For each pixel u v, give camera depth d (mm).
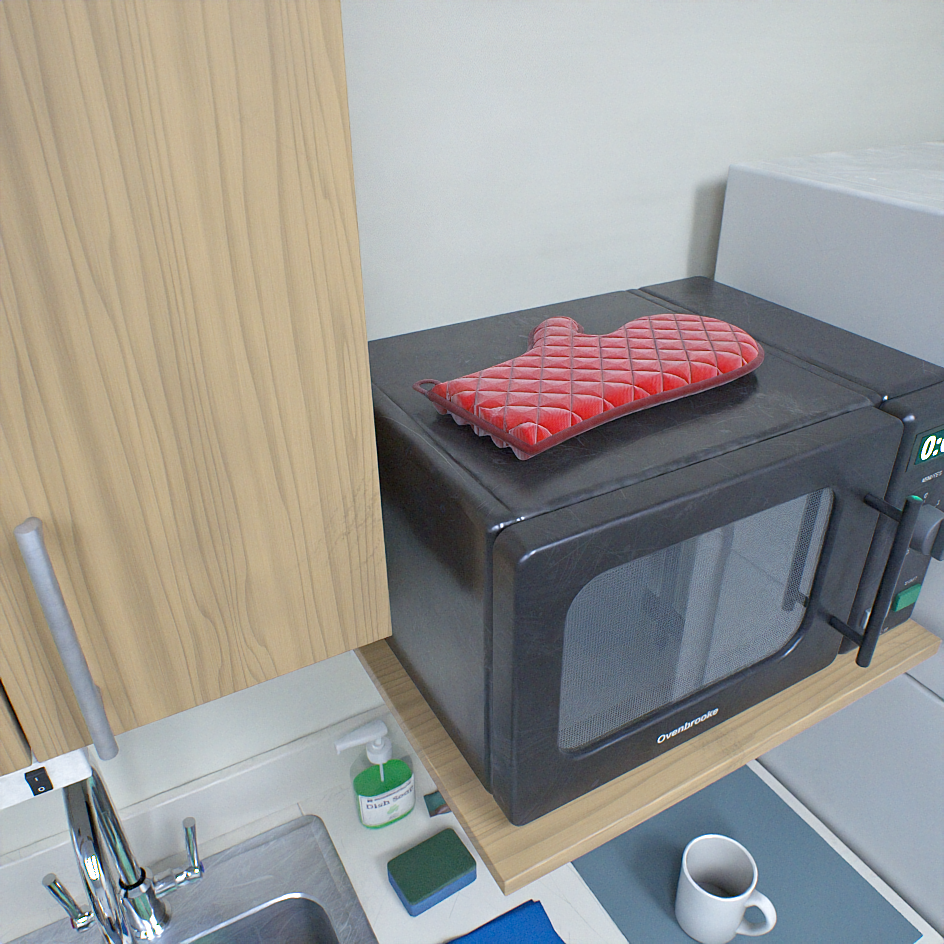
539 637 511
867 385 667
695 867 934
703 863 934
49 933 909
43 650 472
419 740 699
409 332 857
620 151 885
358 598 575
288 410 482
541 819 629
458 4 727
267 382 467
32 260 379
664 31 844
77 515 446
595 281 949
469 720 619
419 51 729
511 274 887
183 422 453
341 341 479
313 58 400
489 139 802
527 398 583
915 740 876
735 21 882
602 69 829
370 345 749
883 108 1059
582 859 991
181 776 975
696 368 633
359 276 466
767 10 896
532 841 613
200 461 469
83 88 358
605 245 933
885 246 758
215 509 487
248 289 437
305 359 473
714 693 660
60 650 431
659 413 621
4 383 397
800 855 989
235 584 519
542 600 497
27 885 907
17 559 440
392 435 609
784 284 878
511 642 508
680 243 988
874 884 956
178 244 409
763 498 567
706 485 534
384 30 706
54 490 433
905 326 762
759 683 691
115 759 915
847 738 967
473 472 548
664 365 633
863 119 1050
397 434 603
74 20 344
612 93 847
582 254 923
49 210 373
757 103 950
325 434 502
